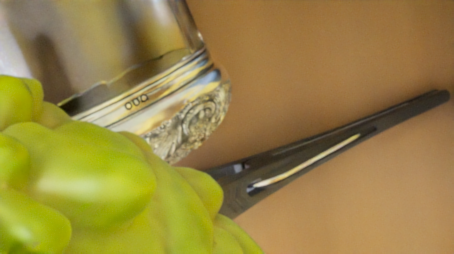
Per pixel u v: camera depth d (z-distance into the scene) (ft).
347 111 1.044
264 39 0.985
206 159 0.965
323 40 1.021
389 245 1.087
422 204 1.105
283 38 0.996
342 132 0.989
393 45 1.066
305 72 1.013
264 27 0.984
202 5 0.948
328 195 1.041
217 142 0.969
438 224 1.119
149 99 0.792
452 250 1.133
